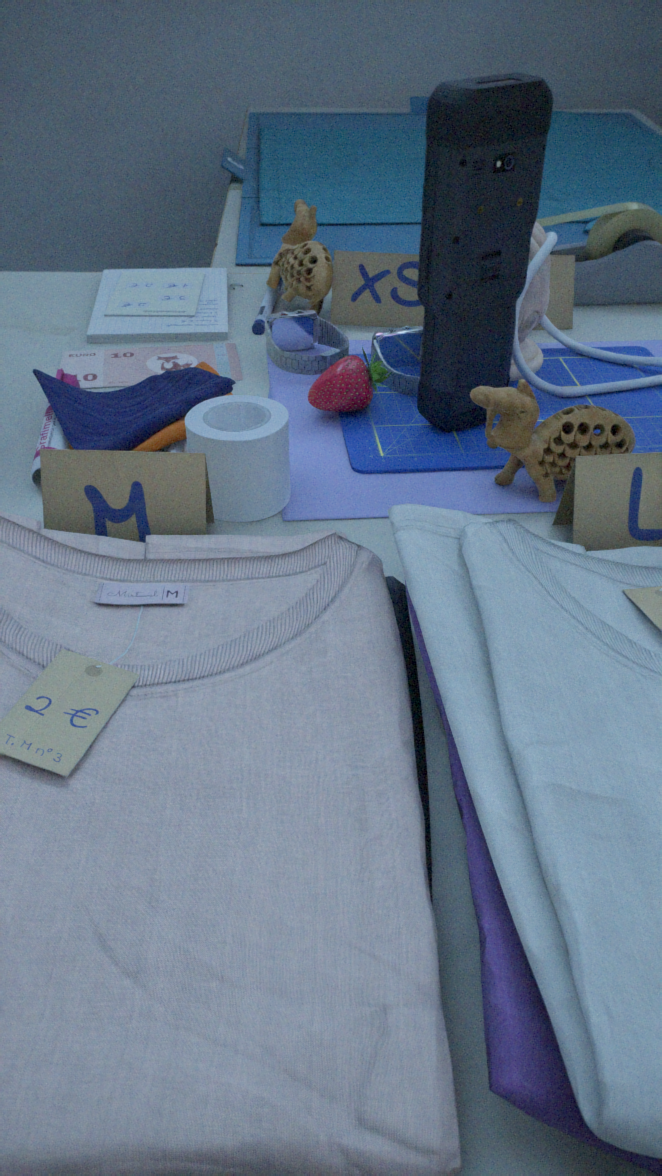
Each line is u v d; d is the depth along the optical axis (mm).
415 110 1569
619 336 810
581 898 308
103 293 858
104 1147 271
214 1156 269
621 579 505
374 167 1279
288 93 1669
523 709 376
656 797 371
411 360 748
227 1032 297
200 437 558
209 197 1758
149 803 369
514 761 355
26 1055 295
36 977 316
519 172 588
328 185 1209
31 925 330
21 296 869
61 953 322
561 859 317
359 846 354
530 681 394
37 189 1748
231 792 374
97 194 1753
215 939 322
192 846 354
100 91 1664
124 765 384
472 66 1650
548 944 303
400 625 499
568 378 737
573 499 565
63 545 512
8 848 353
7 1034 301
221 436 556
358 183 1217
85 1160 271
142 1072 286
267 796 373
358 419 681
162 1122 273
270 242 1048
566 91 1672
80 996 311
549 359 764
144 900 337
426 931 322
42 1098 283
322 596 476
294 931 327
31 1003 309
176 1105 276
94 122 1690
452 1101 287
